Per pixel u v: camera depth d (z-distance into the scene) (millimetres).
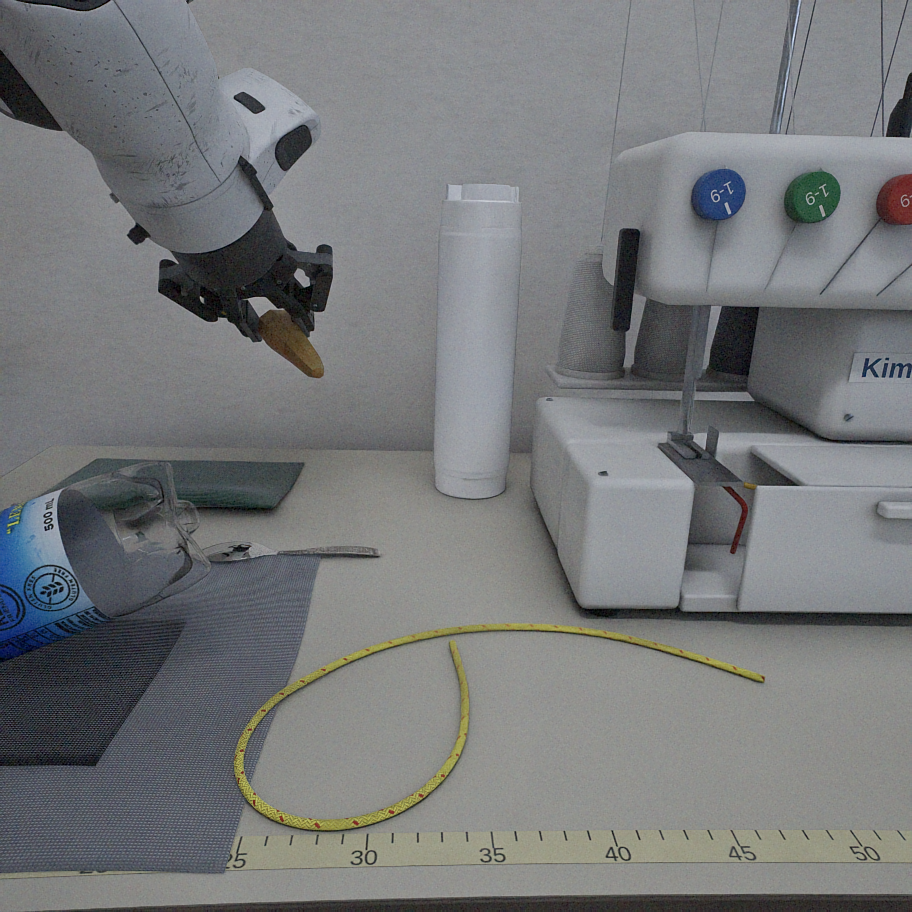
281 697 386
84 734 358
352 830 310
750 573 462
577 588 473
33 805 318
